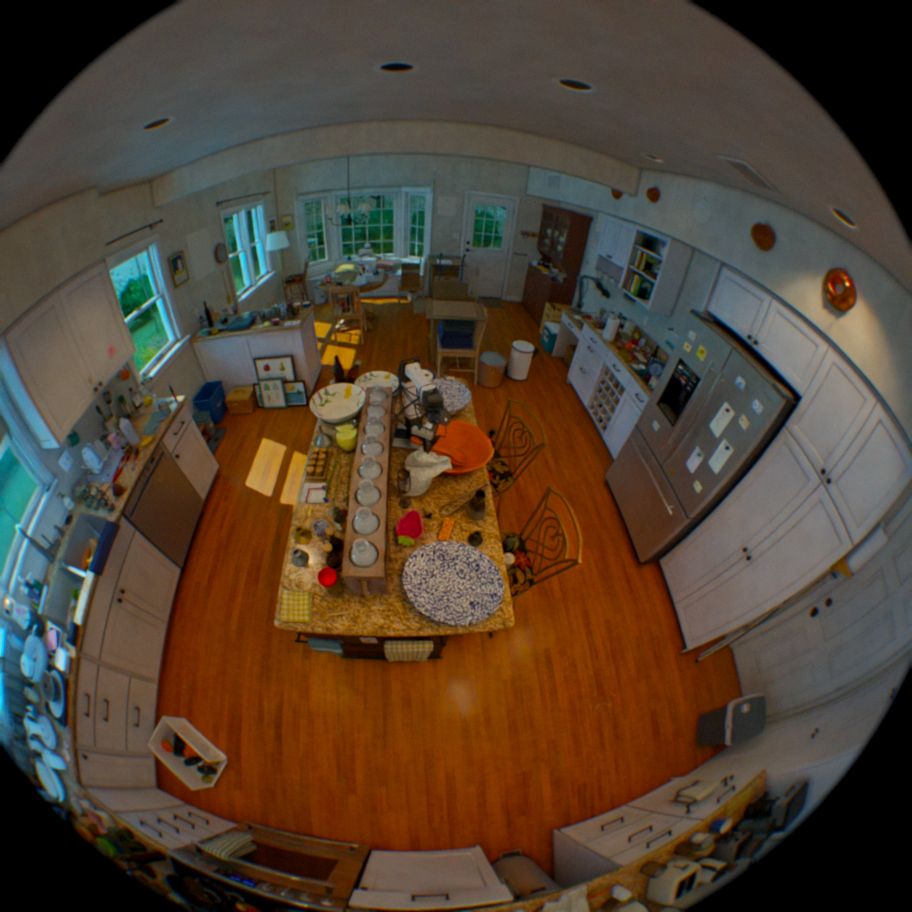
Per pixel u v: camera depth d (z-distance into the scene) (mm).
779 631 1140
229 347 2870
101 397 1541
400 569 1263
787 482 1012
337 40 327
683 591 1789
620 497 2494
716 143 494
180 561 1862
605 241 2975
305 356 3086
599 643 1808
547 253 4564
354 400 1909
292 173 3707
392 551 1316
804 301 720
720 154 571
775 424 1060
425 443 1436
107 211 1026
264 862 463
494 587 1165
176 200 1804
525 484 2761
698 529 1732
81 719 456
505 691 1621
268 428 3091
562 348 4264
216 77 323
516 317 5271
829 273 462
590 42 236
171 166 1230
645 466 2082
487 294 5767
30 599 647
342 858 606
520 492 2700
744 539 1306
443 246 5033
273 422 3156
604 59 303
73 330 974
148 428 1742
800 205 418
